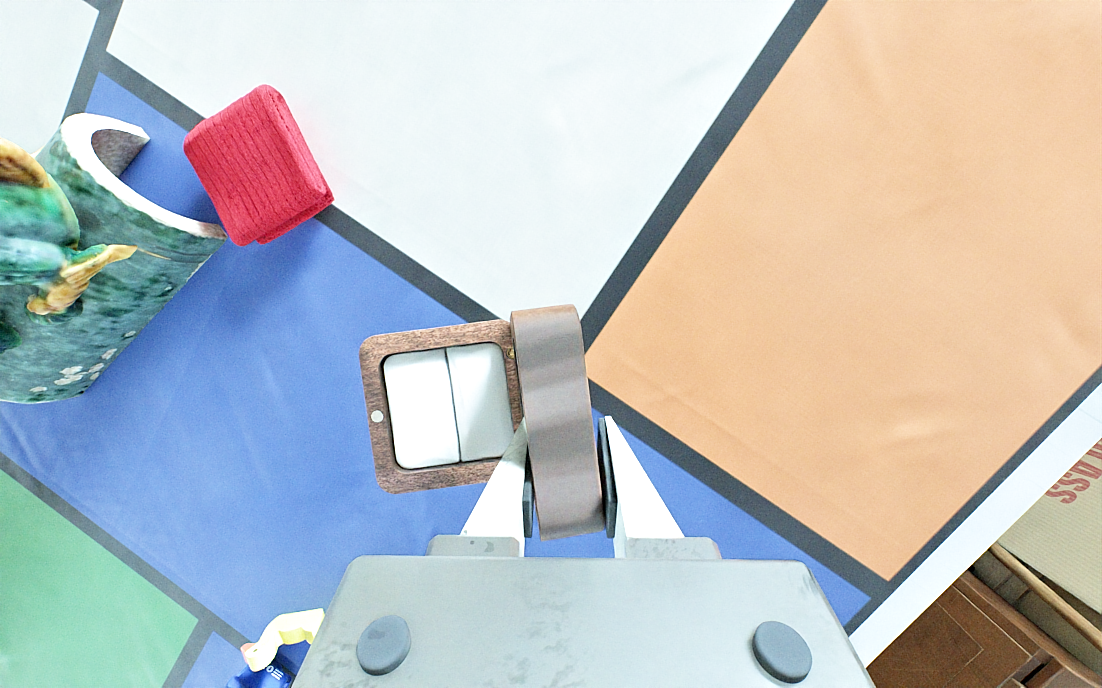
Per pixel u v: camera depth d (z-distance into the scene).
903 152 0.320
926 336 0.334
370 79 0.374
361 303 0.403
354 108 0.379
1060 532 0.861
